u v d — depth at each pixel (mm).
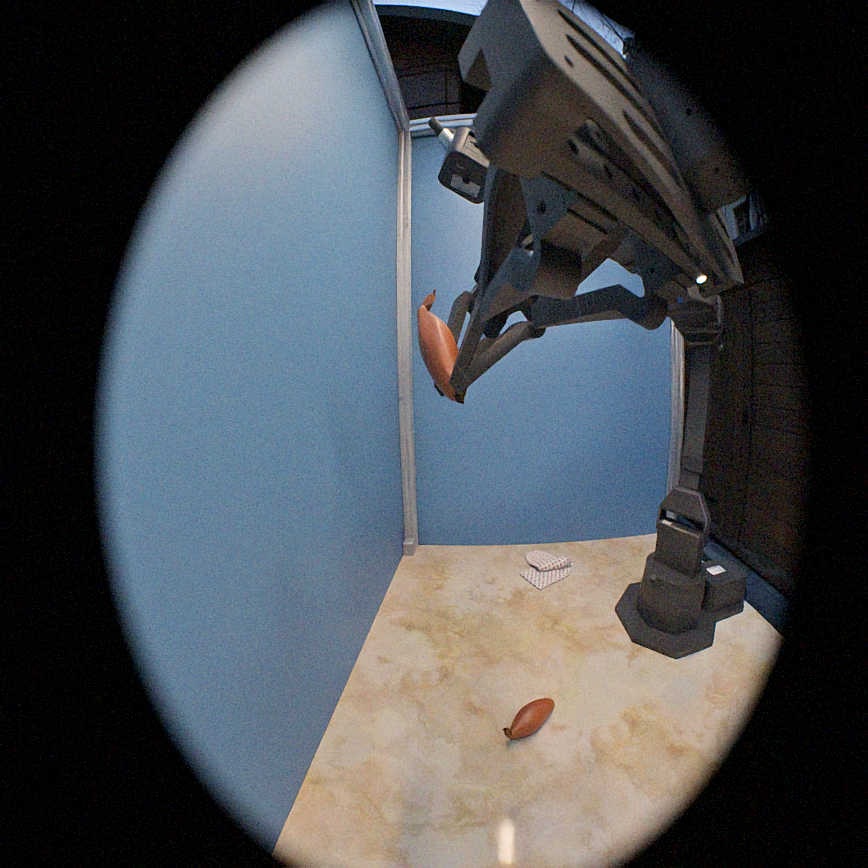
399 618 545
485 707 363
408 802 243
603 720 312
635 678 359
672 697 307
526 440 769
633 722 295
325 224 349
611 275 698
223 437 198
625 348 717
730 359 2168
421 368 770
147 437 125
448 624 530
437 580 665
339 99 333
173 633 131
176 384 148
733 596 406
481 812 232
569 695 362
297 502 310
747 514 1964
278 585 263
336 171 361
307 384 333
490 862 183
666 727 270
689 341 439
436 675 420
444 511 809
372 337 558
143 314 115
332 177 352
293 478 303
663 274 107
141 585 112
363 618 484
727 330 2169
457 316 267
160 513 133
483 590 624
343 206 397
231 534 203
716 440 2459
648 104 62
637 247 116
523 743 306
